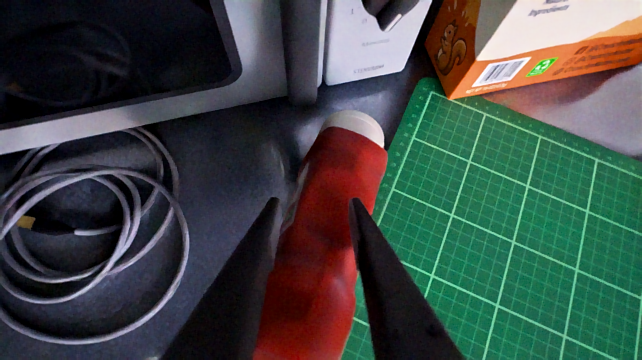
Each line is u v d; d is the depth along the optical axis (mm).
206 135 271
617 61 304
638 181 277
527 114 296
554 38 242
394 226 252
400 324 85
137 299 228
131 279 232
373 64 263
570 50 264
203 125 274
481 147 279
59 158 258
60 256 234
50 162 256
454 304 236
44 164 255
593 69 307
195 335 81
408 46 254
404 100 293
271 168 265
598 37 256
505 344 230
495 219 259
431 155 274
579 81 311
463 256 248
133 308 226
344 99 290
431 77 299
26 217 233
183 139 269
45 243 236
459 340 229
